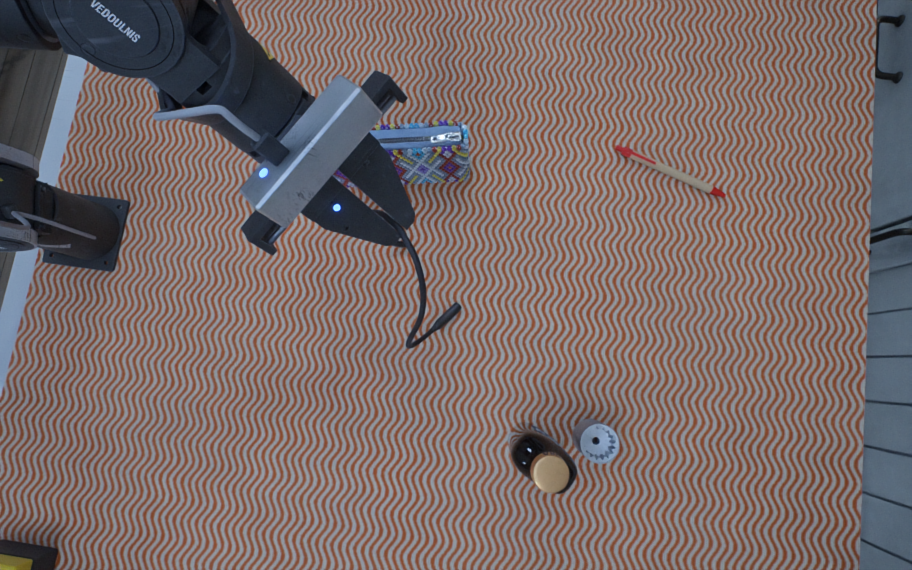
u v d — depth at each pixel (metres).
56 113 0.639
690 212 0.588
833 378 0.556
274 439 0.569
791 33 0.615
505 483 0.553
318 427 0.569
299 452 0.566
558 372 0.568
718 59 0.613
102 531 0.562
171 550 0.557
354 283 0.591
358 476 0.560
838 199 0.584
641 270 0.581
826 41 0.611
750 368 0.561
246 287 0.595
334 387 0.575
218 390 0.579
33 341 0.596
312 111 0.285
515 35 0.628
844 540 0.533
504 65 0.623
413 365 0.575
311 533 0.554
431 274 0.589
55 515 0.567
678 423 0.555
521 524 0.547
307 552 0.551
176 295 0.597
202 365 0.584
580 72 0.618
